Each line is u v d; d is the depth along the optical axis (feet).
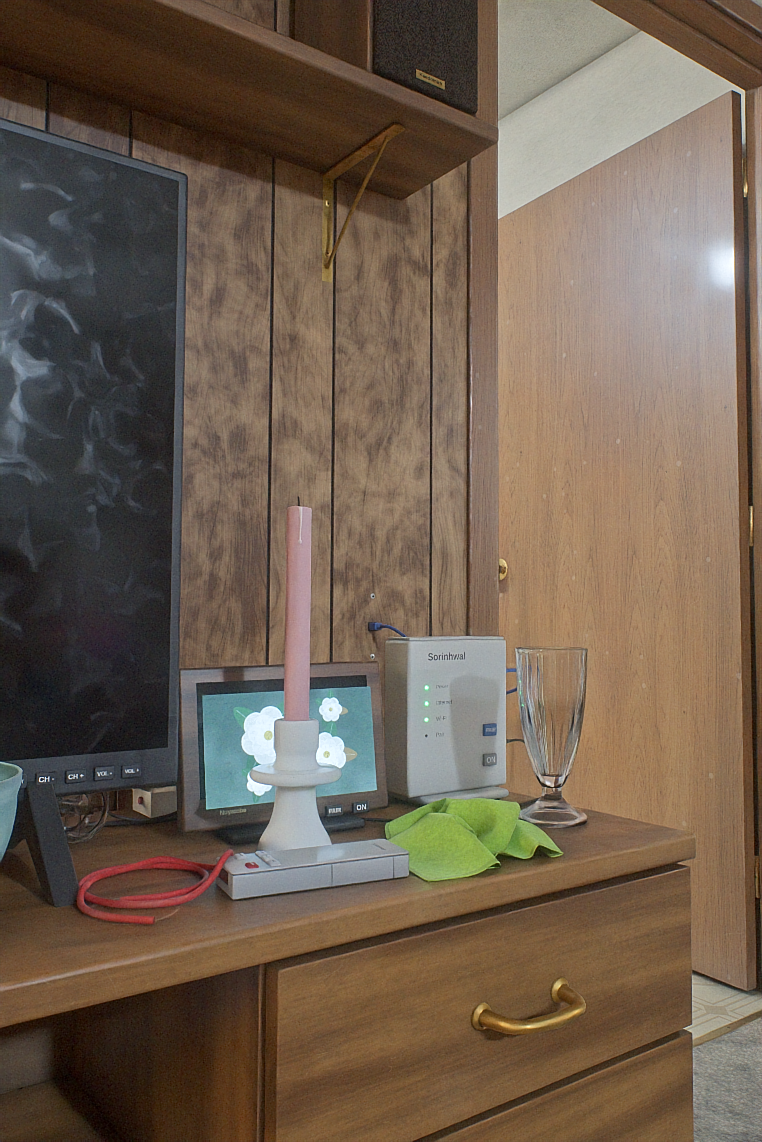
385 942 2.264
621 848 2.810
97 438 2.607
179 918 2.134
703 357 7.014
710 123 7.037
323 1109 2.135
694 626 6.994
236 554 3.815
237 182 3.893
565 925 2.625
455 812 2.831
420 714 3.401
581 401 8.088
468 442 4.585
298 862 2.360
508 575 8.826
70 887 2.265
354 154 3.947
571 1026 2.621
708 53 6.411
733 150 6.863
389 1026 2.254
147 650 2.666
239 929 2.061
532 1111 2.519
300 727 2.610
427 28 3.686
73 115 3.493
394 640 3.468
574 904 2.650
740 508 6.715
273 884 2.310
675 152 7.311
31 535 2.489
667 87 8.127
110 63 3.328
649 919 2.840
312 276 4.094
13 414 2.475
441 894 2.379
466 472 4.579
